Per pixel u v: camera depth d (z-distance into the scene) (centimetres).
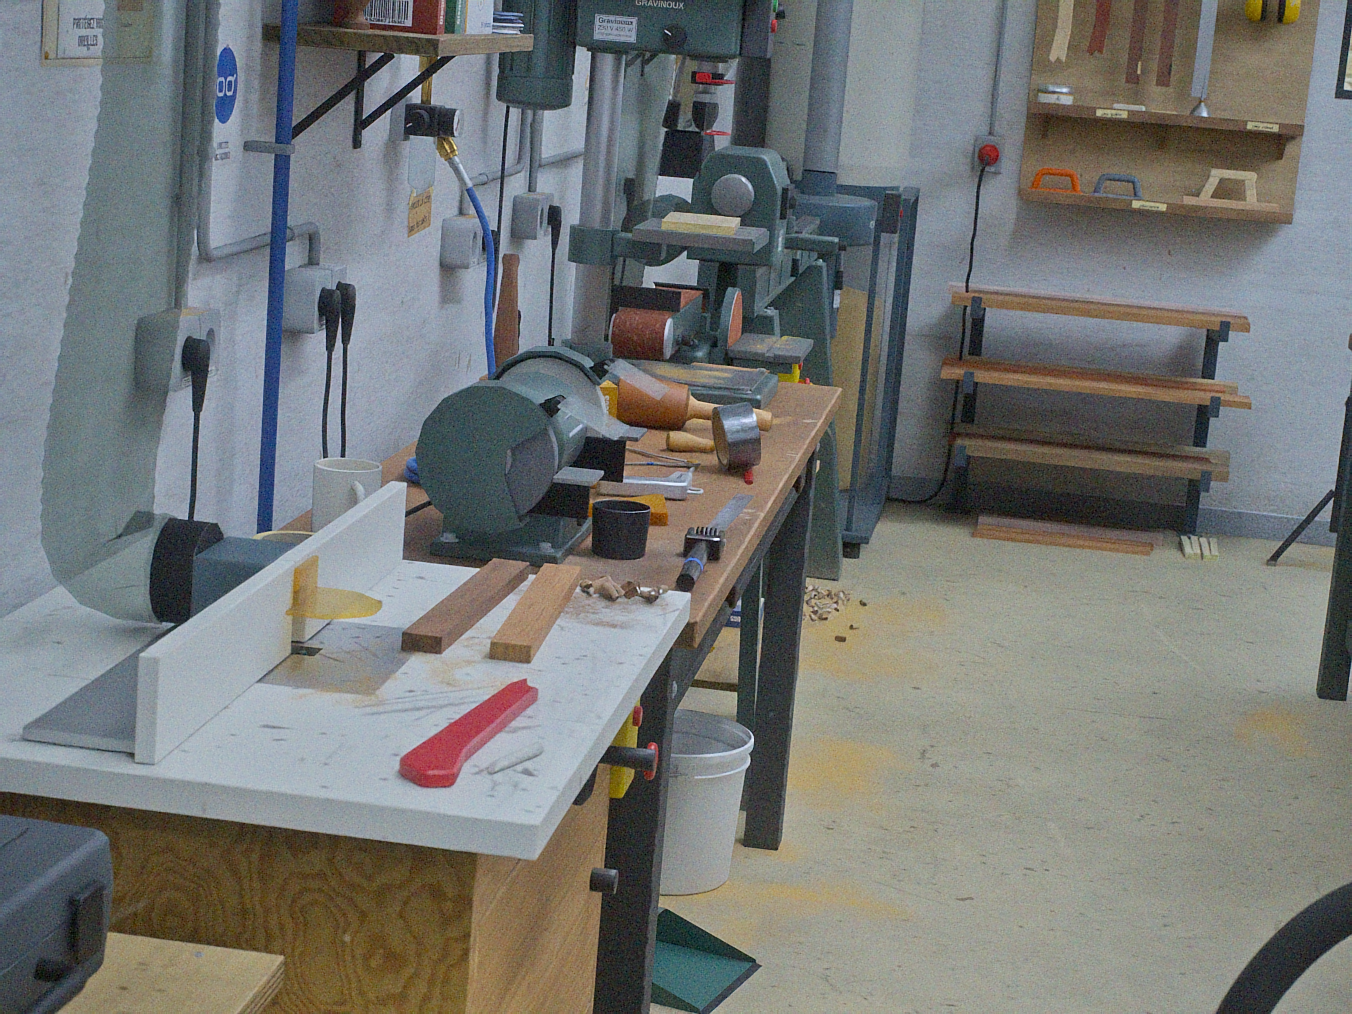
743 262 548.4
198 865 206.9
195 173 286.1
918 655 610.4
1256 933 441.6
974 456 793.5
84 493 262.9
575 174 512.5
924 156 778.4
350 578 253.3
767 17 413.5
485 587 259.2
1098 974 416.8
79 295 255.6
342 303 330.6
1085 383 743.4
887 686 580.7
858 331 750.3
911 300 787.4
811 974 406.8
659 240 416.8
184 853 206.9
